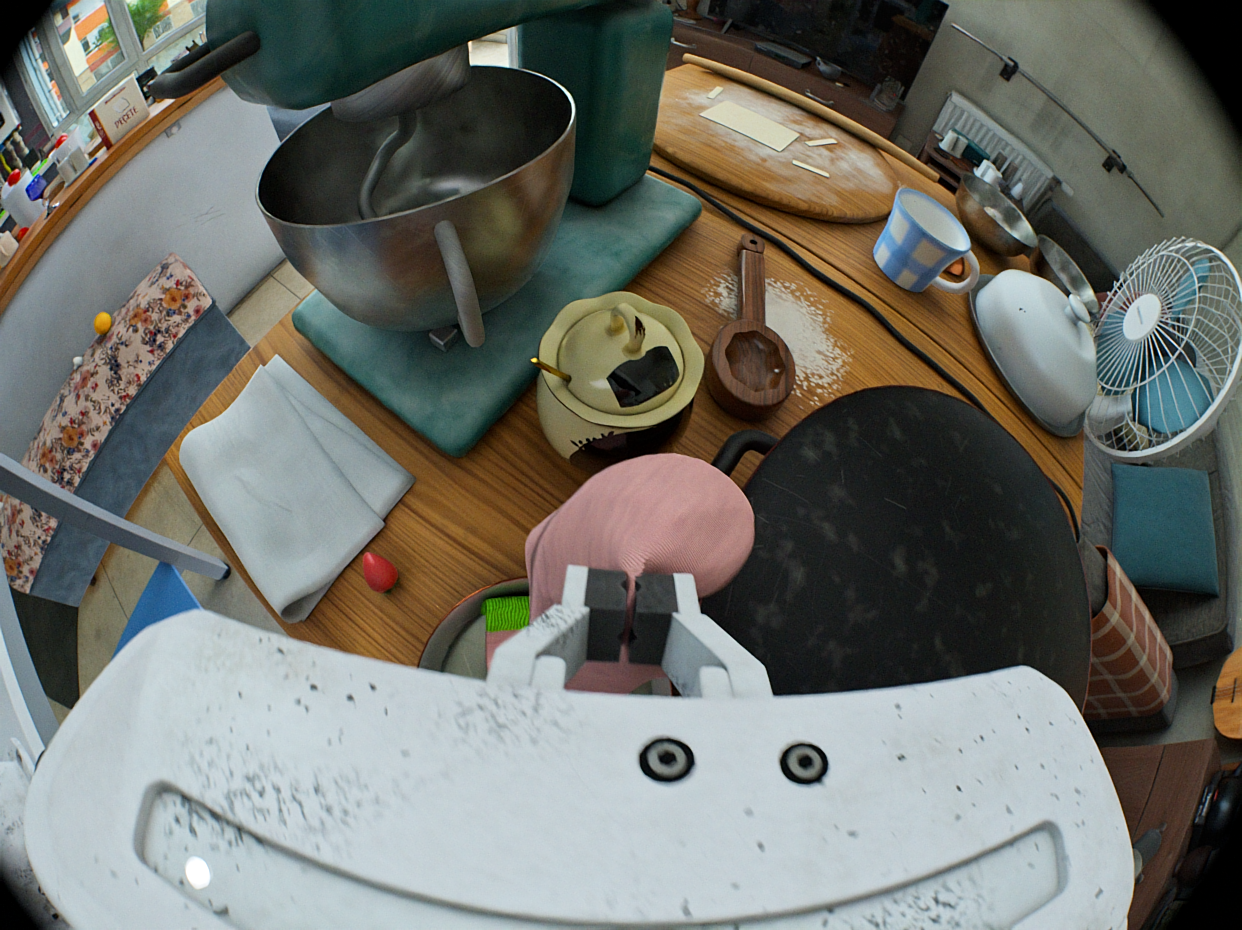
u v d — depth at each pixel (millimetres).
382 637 282
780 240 429
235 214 1090
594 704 69
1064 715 54
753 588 230
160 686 51
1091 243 1074
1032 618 208
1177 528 534
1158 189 628
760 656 216
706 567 128
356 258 195
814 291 415
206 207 969
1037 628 206
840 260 438
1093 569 540
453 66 167
